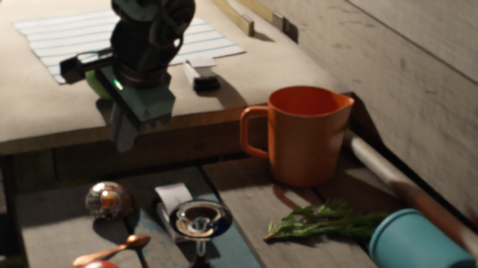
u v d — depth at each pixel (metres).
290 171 1.215
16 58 1.460
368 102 1.353
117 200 1.129
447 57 1.114
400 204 1.188
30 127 1.215
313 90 1.263
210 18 1.681
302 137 1.180
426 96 1.179
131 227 1.123
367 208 1.176
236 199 1.192
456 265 0.912
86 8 1.725
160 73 0.939
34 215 1.145
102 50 0.918
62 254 1.061
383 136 1.321
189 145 1.349
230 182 1.237
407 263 0.947
